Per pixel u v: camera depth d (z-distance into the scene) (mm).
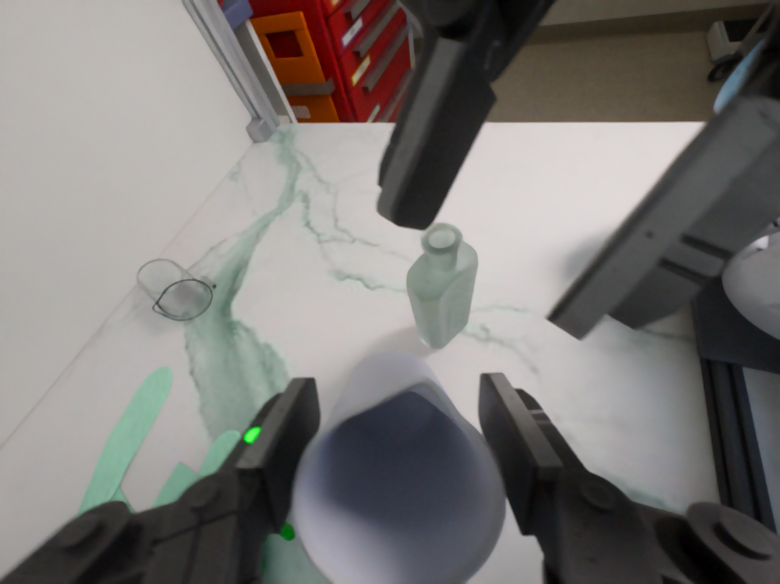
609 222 378
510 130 512
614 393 282
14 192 362
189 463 333
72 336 444
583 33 1863
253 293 444
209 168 593
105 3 403
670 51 1648
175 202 544
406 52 1281
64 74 381
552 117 1571
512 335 331
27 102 357
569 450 64
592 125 476
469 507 82
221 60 562
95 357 445
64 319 431
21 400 406
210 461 327
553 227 392
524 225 404
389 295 392
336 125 643
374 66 1042
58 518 332
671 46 1669
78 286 438
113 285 480
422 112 57
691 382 274
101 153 431
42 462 373
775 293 245
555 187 426
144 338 444
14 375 395
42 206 387
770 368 246
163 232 536
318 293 418
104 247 458
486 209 432
